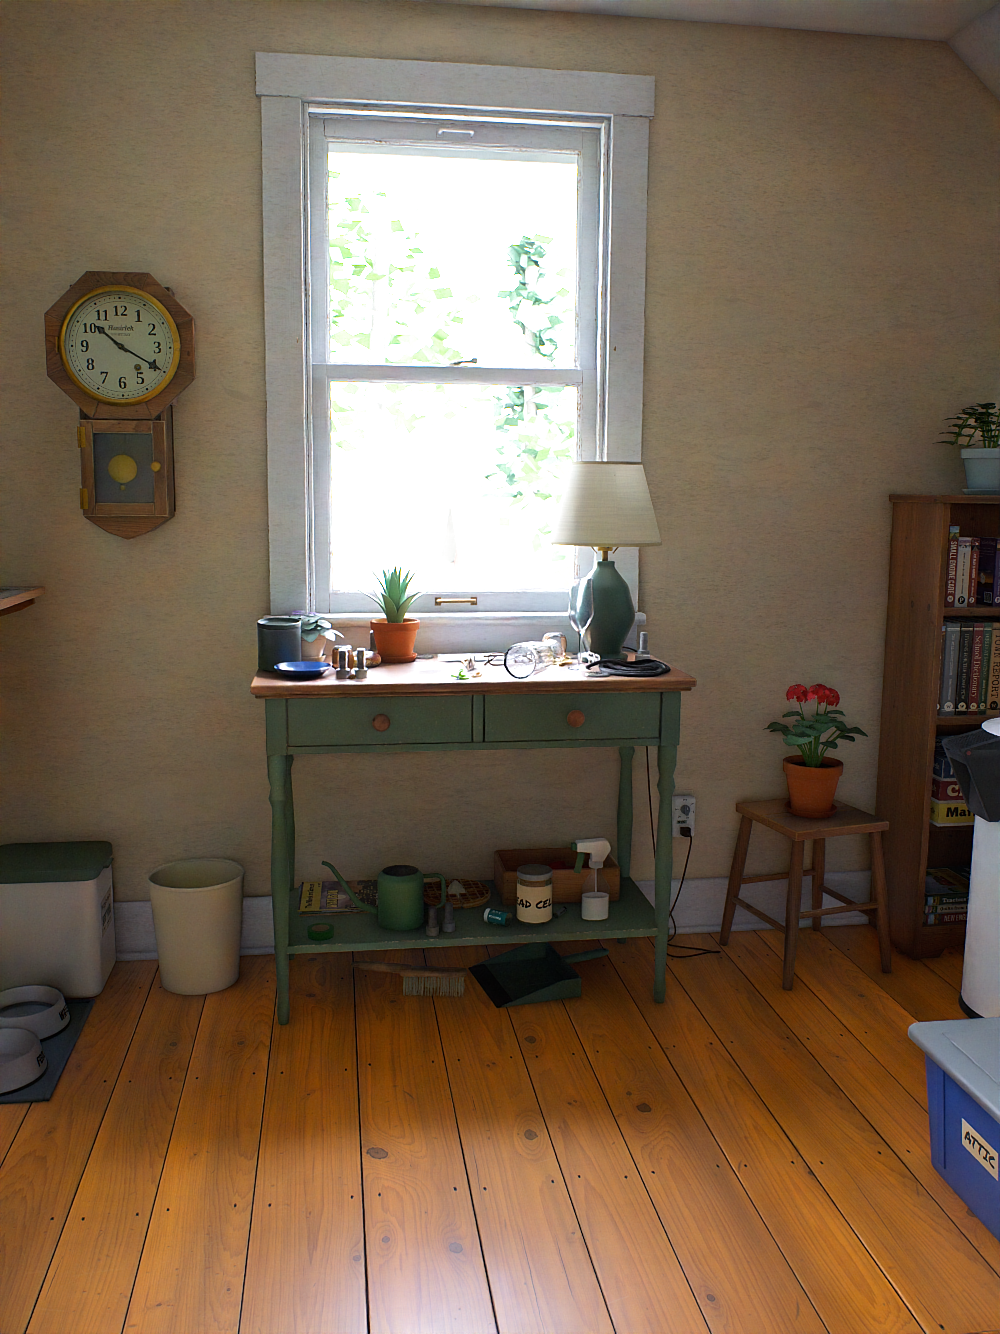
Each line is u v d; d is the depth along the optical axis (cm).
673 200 290.1
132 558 283.8
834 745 281.3
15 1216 190.4
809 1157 210.0
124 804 292.5
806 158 293.5
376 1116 223.1
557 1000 275.4
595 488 269.3
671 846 268.4
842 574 311.7
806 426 304.0
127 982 282.6
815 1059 247.5
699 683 310.3
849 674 316.3
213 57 269.4
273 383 280.8
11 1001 262.6
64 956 270.0
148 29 266.4
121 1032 256.4
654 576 304.0
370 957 299.7
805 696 292.0
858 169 295.8
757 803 303.4
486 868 309.3
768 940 313.2
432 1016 266.2
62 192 269.0
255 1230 188.0
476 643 297.9
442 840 306.3
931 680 289.1
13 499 277.6
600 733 261.3
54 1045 249.2
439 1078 237.9
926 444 309.7
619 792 304.6
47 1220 189.5
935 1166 205.1
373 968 277.8
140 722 290.1
